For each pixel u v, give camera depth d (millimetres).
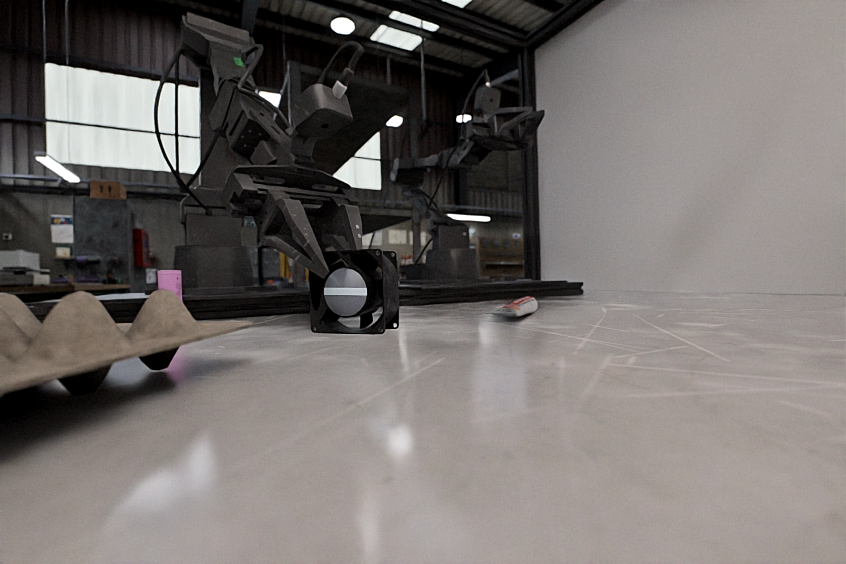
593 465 100
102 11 6304
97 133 6285
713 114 801
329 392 173
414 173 1111
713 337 281
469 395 163
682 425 123
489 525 77
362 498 88
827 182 650
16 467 106
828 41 639
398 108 1787
